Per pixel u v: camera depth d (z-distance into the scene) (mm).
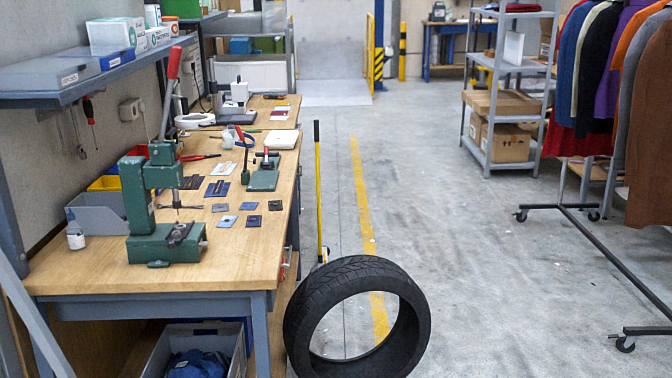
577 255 3414
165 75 2851
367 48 8519
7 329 1538
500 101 4773
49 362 1484
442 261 3366
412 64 9409
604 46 2820
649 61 2254
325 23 9053
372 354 2439
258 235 1714
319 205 3076
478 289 3062
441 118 6738
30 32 1598
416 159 5250
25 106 1401
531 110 4636
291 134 2759
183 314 1602
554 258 3382
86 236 1731
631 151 2402
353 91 8181
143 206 1521
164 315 1603
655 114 2342
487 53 5053
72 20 1854
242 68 3790
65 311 1594
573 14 3054
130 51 1849
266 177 2173
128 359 2247
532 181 4637
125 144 2288
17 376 1584
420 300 2157
